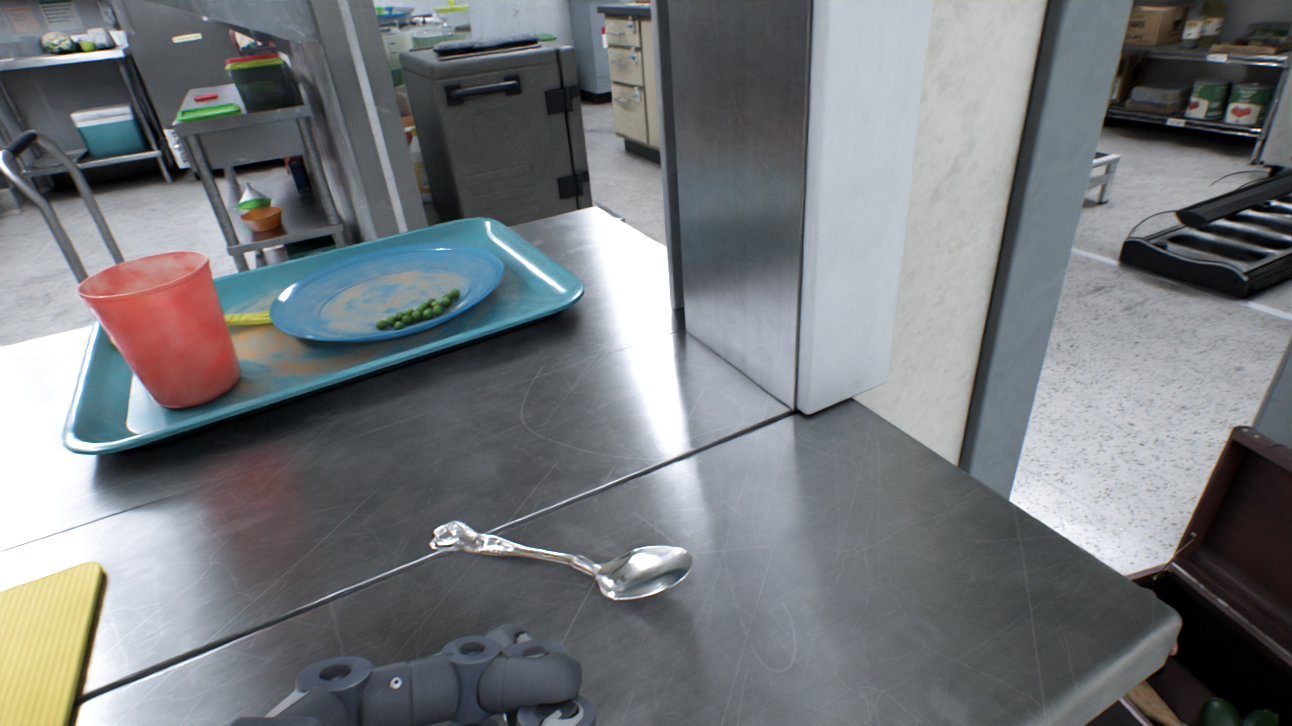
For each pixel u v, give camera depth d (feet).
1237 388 6.157
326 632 0.979
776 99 1.119
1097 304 7.686
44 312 9.956
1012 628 0.897
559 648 0.688
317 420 1.460
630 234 2.287
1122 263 8.520
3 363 1.819
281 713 0.497
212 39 14.948
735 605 0.964
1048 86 1.271
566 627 0.954
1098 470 5.393
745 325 1.416
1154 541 4.743
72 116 15.165
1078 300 7.802
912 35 1.062
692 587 0.997
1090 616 0.903
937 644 0.886
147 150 15.972
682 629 0.936
